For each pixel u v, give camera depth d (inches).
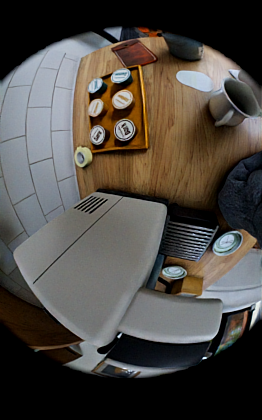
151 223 6.52
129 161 9.55
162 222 6.88
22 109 3.77
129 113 7.17
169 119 6.46
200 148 6.52
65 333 4.89
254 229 3.23
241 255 7.87
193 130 6.10
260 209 2.73
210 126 5.29
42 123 6.62
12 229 6.26
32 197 8.29
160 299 2.82
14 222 6.50
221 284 22.15
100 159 10.68
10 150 4.73
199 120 5.47
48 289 2.66
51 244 4.89
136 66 4.01
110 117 7.90
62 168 11.09
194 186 8.08
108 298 2.83
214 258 10.01
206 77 2.71
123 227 6.30
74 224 6.52
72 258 4.30
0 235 4.82
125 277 3.64
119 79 4.79
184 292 10.98
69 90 6.92
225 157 5.79
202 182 7.61
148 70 4.36
